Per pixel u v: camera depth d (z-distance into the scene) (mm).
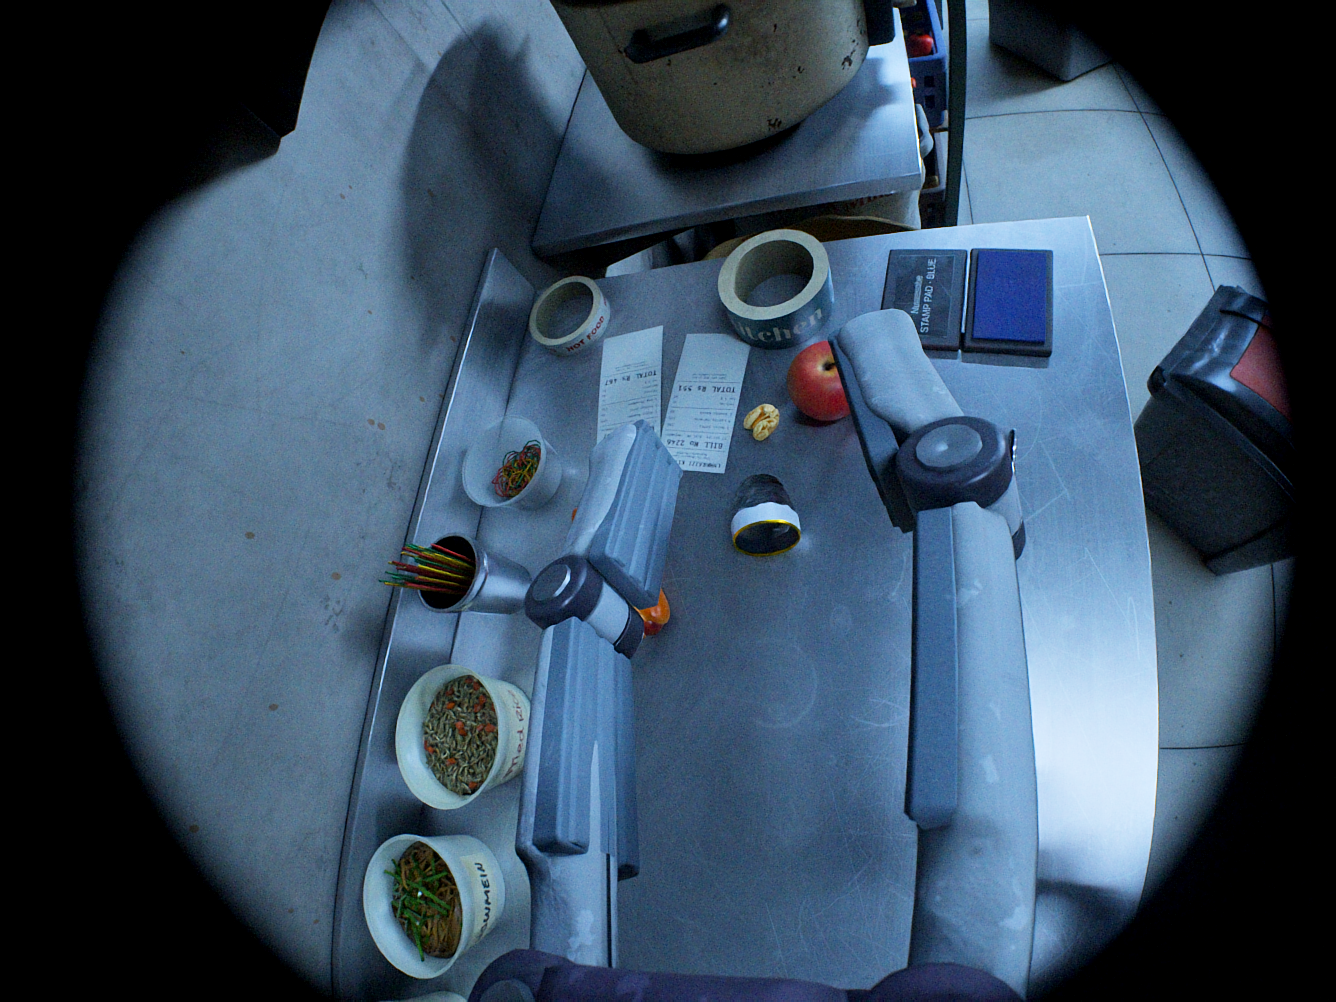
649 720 444
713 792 408
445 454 532
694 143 556
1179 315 1143
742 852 386
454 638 541
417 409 515
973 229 478
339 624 435
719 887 383
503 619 527
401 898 408
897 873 346
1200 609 962
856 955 336
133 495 290
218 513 344
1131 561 353
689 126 536
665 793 420
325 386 423
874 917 341
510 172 631
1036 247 450
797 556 443
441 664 525
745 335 511
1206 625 949
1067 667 349
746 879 379
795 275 532
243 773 349
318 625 417
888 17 489
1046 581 371
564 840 51
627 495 90
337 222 423
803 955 348
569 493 547
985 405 426
